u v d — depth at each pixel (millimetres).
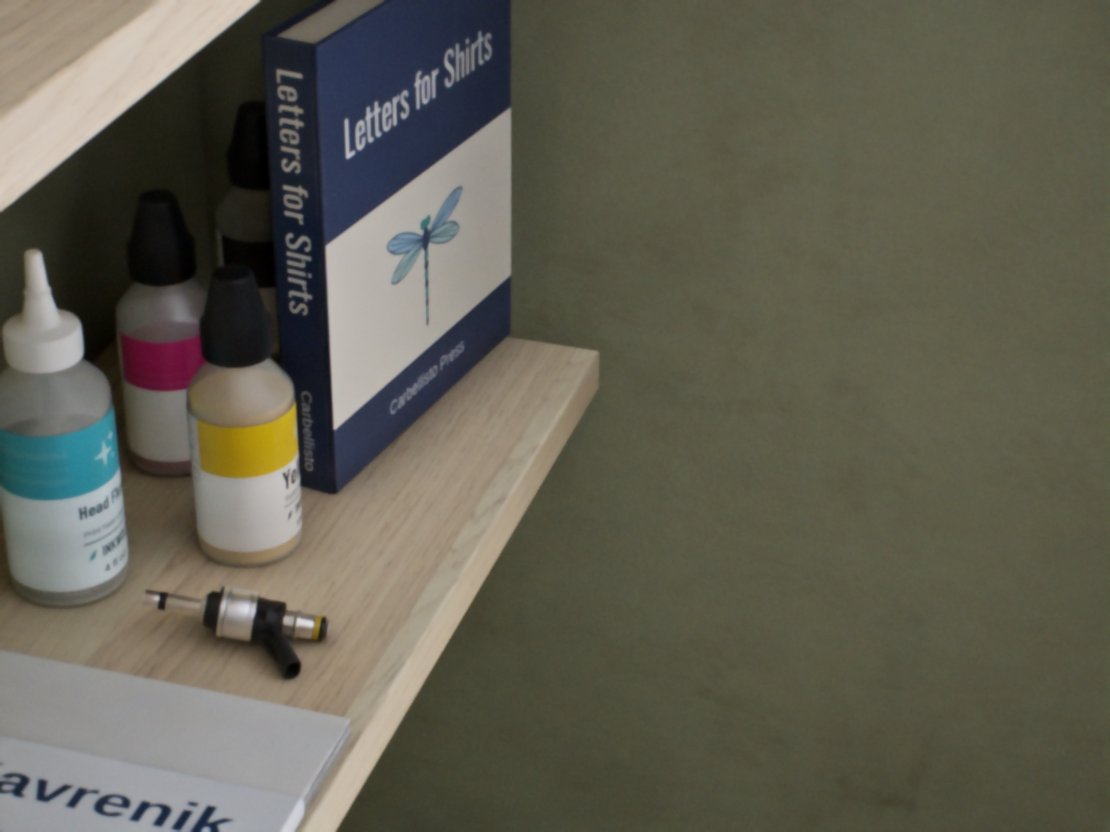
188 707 855
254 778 819
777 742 1272
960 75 1051
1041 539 1158
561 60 1108
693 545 1224
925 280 1107
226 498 931
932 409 1141
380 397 1015
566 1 1092
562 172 1137
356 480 1010
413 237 1008
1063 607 1174
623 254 1150
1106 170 1053
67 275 1069
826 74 1071
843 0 1051
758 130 1095
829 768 1270
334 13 932
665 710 1284
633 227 1141
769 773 1284
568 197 1143
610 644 1273
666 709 1284
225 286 897
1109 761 1212
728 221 1123
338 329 964
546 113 1124
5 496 903
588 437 1210
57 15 579
